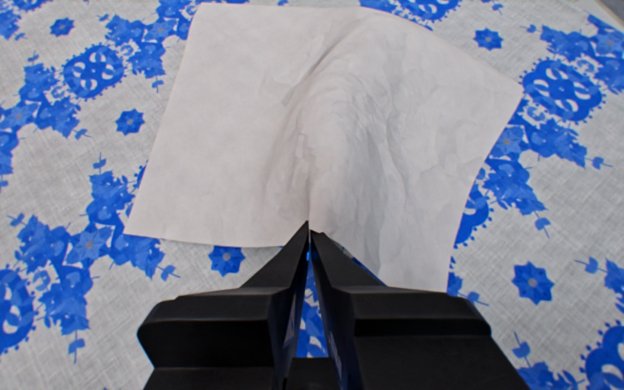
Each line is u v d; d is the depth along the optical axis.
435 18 0.293
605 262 0.206
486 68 0.225
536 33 0.281
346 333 0.056
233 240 0.198
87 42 0.303
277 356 0.056
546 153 0.237
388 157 0.193
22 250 0.228
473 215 0.222
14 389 0.195
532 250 0.211
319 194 0.121
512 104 0.223
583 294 0.200
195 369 0.052
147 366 0.196
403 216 0.190
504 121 0.225
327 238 0.101
